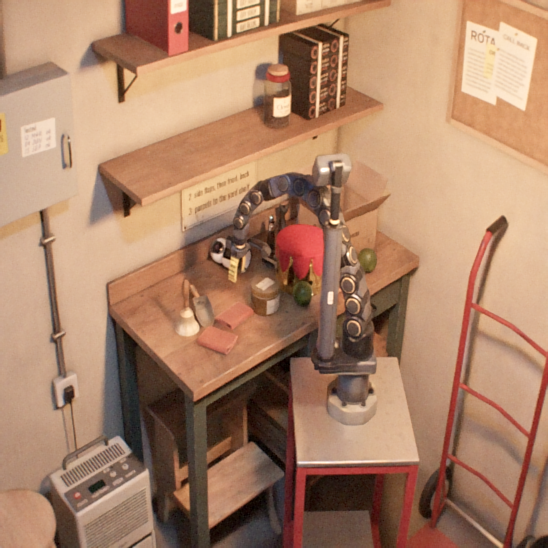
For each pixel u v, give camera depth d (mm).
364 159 3209
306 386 2581
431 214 3011
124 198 2621
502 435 3024
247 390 3008
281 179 2335
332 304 2271
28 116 2126
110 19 2348
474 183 2809
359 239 3002
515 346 2860
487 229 2657
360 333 2337
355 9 2698
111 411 2918
